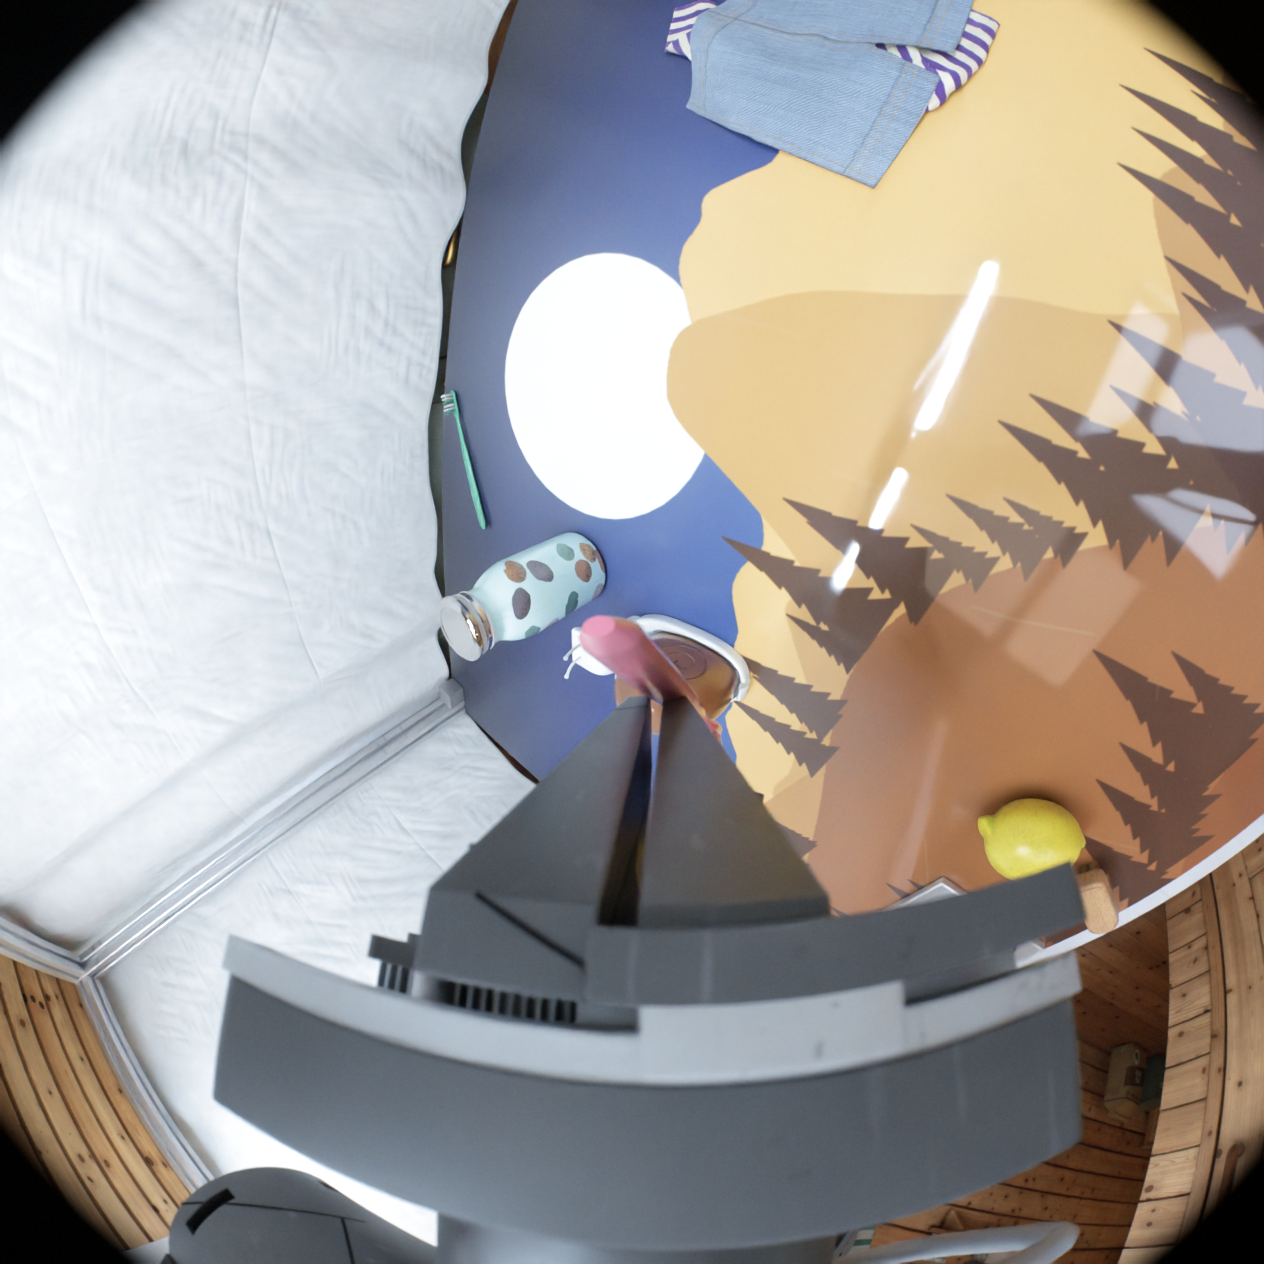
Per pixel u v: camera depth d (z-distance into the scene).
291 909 0.560
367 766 0.738
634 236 0.298
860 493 0.307
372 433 0.507
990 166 0.137
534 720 0.751
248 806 0.579
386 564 0.628
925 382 0.243
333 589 0.567
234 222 0.200
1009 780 0.317
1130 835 0.248
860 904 0.495
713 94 0.183
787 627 0.396
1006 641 0.281
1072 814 0.285
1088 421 0.185
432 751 0.852
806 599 0.373
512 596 0.408
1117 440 0.177
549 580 0.432
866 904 0.489
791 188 0.218
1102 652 0.233
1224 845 0.177
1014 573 0.259
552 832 0.056
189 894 0.451
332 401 0.423
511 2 0.365
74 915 0.270
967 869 0.378
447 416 0.539
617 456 0.419
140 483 0.275
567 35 0.194
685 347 0.329
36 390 0.127
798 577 0.368
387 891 0.646
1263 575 0.124
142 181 0.101
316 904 0.586
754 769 0.499
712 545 0.404
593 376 0.390
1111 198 0.099
